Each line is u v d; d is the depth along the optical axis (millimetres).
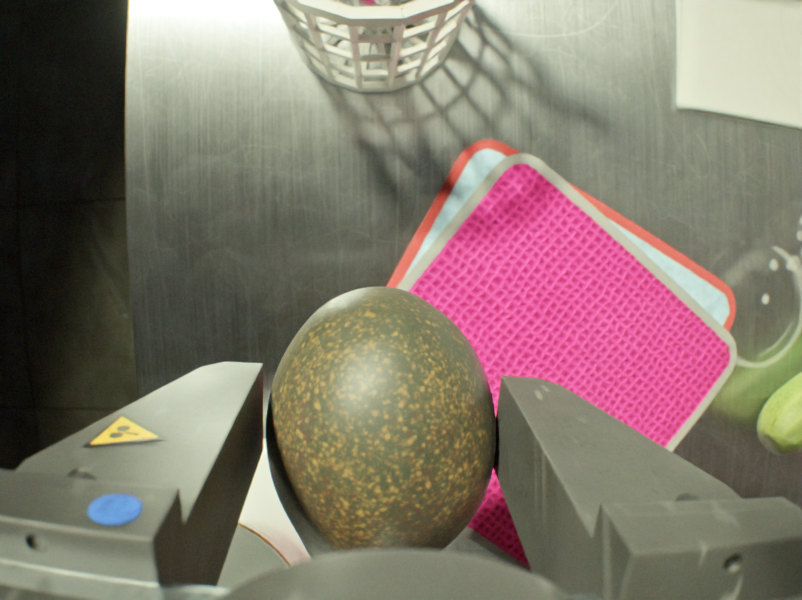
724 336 362
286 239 345
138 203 337
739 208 360
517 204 347
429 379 130
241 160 339
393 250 349
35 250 1178
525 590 56
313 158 341
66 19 1132
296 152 340
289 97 337
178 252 342
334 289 349
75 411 1218
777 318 369
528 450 126
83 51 1143
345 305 142
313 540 148
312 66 331
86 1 1131
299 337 145
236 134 337
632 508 84
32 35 1130
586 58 345
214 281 345
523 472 129
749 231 362
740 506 85
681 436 368
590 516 93
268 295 347
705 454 375
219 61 332
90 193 1175
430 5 210
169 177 337
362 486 127
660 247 357
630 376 362
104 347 1209
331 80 333
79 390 1214
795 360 373
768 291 367
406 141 343
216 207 340
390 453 126
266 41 332
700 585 76
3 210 1165
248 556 346
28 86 1141
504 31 340
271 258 345
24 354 1198
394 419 126
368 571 55
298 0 207
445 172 347
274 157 340
